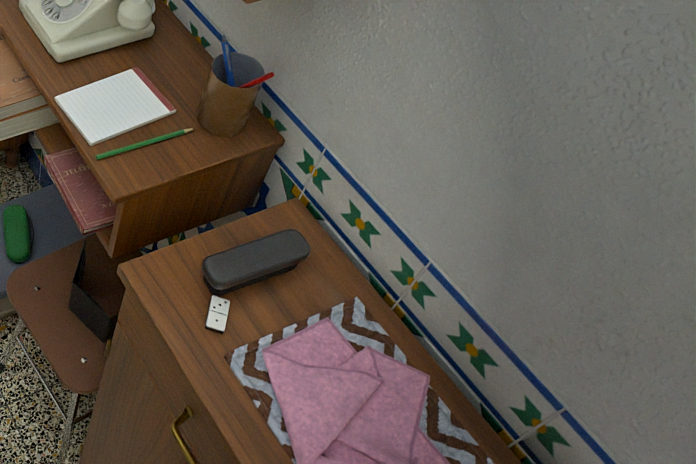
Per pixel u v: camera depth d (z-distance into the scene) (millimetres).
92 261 1602
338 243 1075
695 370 680
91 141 1094
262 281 1019
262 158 1142
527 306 823
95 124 1116
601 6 662
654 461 742
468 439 884
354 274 1030
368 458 856
